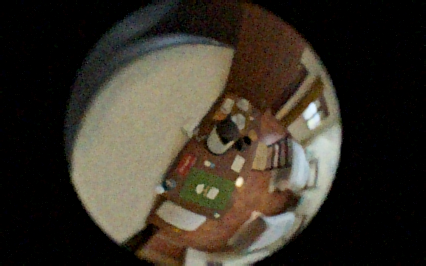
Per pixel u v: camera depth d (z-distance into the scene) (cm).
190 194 38.0
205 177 43.6
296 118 95.7
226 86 78.0
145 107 13.3
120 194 8.0
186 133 36.9
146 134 17.2
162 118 20.8
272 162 63.6
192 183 41.5
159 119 19.7
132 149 13.6
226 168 47.1
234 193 39.0
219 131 33.5
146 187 24.6
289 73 17.5
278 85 36.9
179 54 11.2
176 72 15.1
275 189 86.4
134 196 15.6
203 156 50.1
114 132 7.5
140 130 14.6
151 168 25.2
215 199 36.9
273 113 169.7
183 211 44.8
